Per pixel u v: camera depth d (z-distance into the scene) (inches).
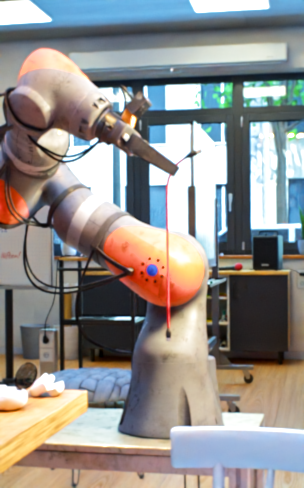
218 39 300.16
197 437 51.14
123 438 71.02
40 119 63.11
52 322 312.56
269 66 296.92
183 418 71.57
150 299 72.21
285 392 229.63
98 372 149.31
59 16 281.68
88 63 302.79
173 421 70.72
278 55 290.27
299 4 269.40
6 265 217.89
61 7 271.03
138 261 70.60
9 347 220.12
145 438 70.96
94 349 294.62
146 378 72.27
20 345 314.95
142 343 73.56
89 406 211.79
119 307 289.83
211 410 72.73
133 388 73.33
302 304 295.61
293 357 296.12
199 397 72.08
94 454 68.90
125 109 65.90
